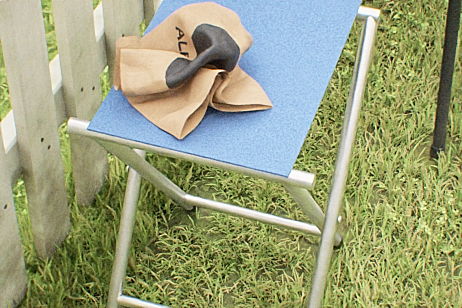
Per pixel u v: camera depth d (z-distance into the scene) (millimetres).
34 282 1857
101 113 1509
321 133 2113
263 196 2003
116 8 1834
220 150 1465
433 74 2230
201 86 1488
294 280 1914
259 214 1901
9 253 1746
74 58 1756
